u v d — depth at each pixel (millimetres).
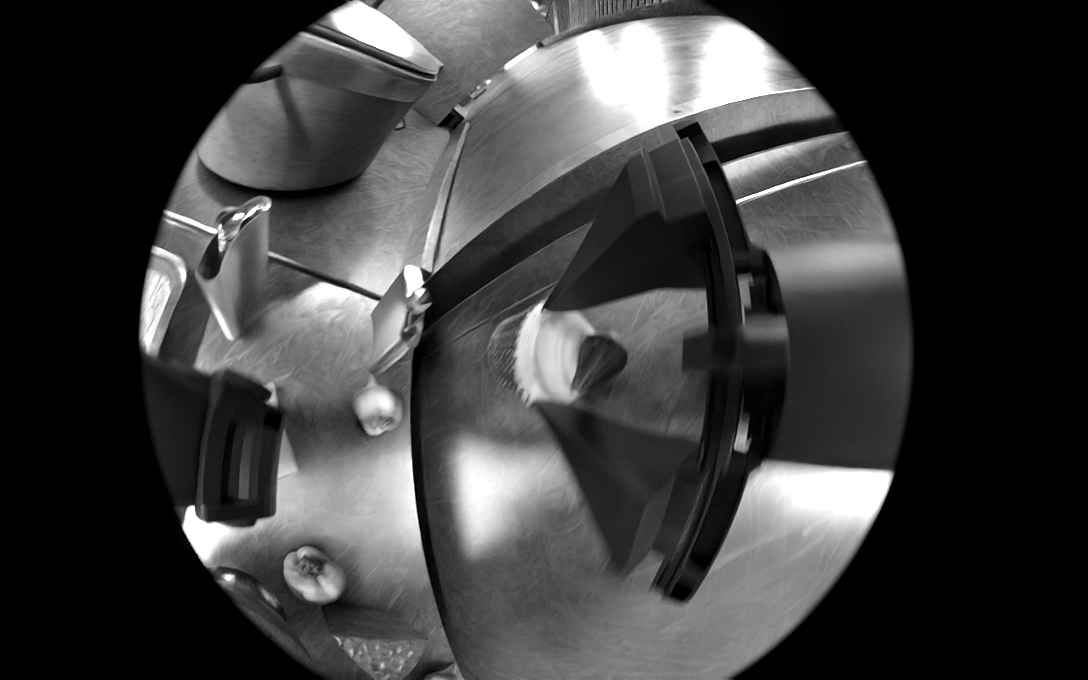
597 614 98
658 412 132
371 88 106
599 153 148
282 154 102
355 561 125
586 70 231
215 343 79
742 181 106
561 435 77
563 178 175
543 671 83
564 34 762
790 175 71
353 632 52
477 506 206
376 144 222
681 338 133
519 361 110
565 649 91
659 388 136
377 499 182
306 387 162
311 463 140
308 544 97
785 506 56
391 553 160
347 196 268
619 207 51
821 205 55
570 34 713
